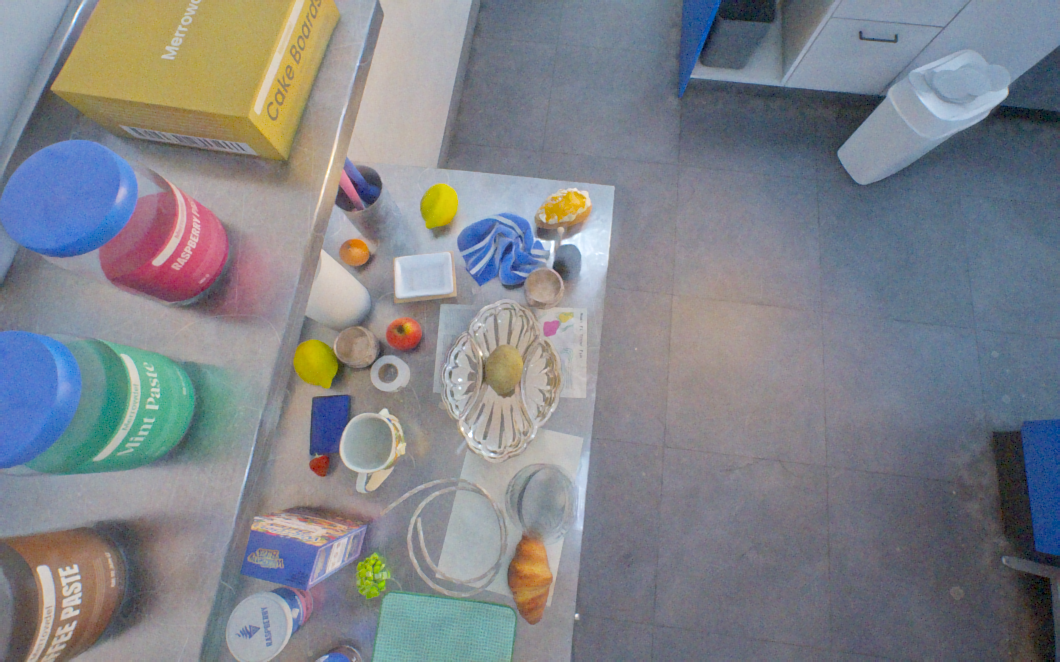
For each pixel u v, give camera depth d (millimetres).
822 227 1969
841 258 1931
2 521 399
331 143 492
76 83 433
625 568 1645
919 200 1994
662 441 1755
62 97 442
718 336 1855
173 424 392
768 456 1734
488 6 2305
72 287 455
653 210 2001
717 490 1707
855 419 1763
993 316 1857
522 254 954
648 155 2071
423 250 999
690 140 2087
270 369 430
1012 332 1839
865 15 1652
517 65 2209
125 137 499
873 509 1680
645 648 1580
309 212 471
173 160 490
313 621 819
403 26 1424
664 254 1948
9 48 451
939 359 1816
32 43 470
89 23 452
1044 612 1584
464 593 821
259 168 486
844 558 1640
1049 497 1485
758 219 1983
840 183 2021
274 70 445
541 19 2278
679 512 1690
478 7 2287
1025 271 1903
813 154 2060
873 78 1905
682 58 2140
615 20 2269
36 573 317
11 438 294
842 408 1774
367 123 1263
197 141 476
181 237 392
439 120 1918
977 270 1908
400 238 1007
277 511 801
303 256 460
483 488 864
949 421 1755
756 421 1768
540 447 890
